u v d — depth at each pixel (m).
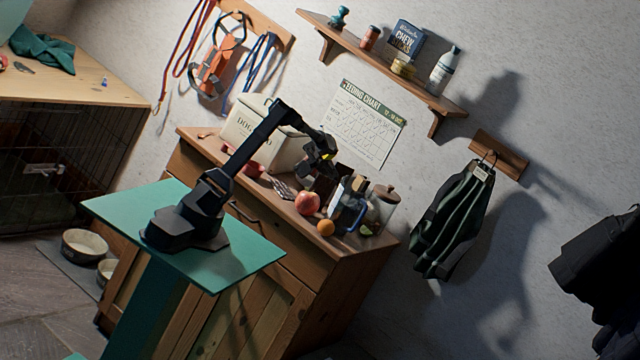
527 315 2.751
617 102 2.613
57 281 3.053
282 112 2.297
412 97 2.884
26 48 3.016
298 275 2.589
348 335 3.015
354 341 2.946
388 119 2.920
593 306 2.540
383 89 2.926
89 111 3.453
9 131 3.532
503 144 2.746
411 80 2.767
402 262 2.921
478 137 2.775
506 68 2.749
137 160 3.364
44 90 2.891
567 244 2.321
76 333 2.856
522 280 2.753
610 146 2.626
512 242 2.762
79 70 3.217
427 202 2.876
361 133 2.963
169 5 3.275
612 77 2.616
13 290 2.877
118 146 3.306
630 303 2.349
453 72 2.726
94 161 3.452
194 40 3.138
